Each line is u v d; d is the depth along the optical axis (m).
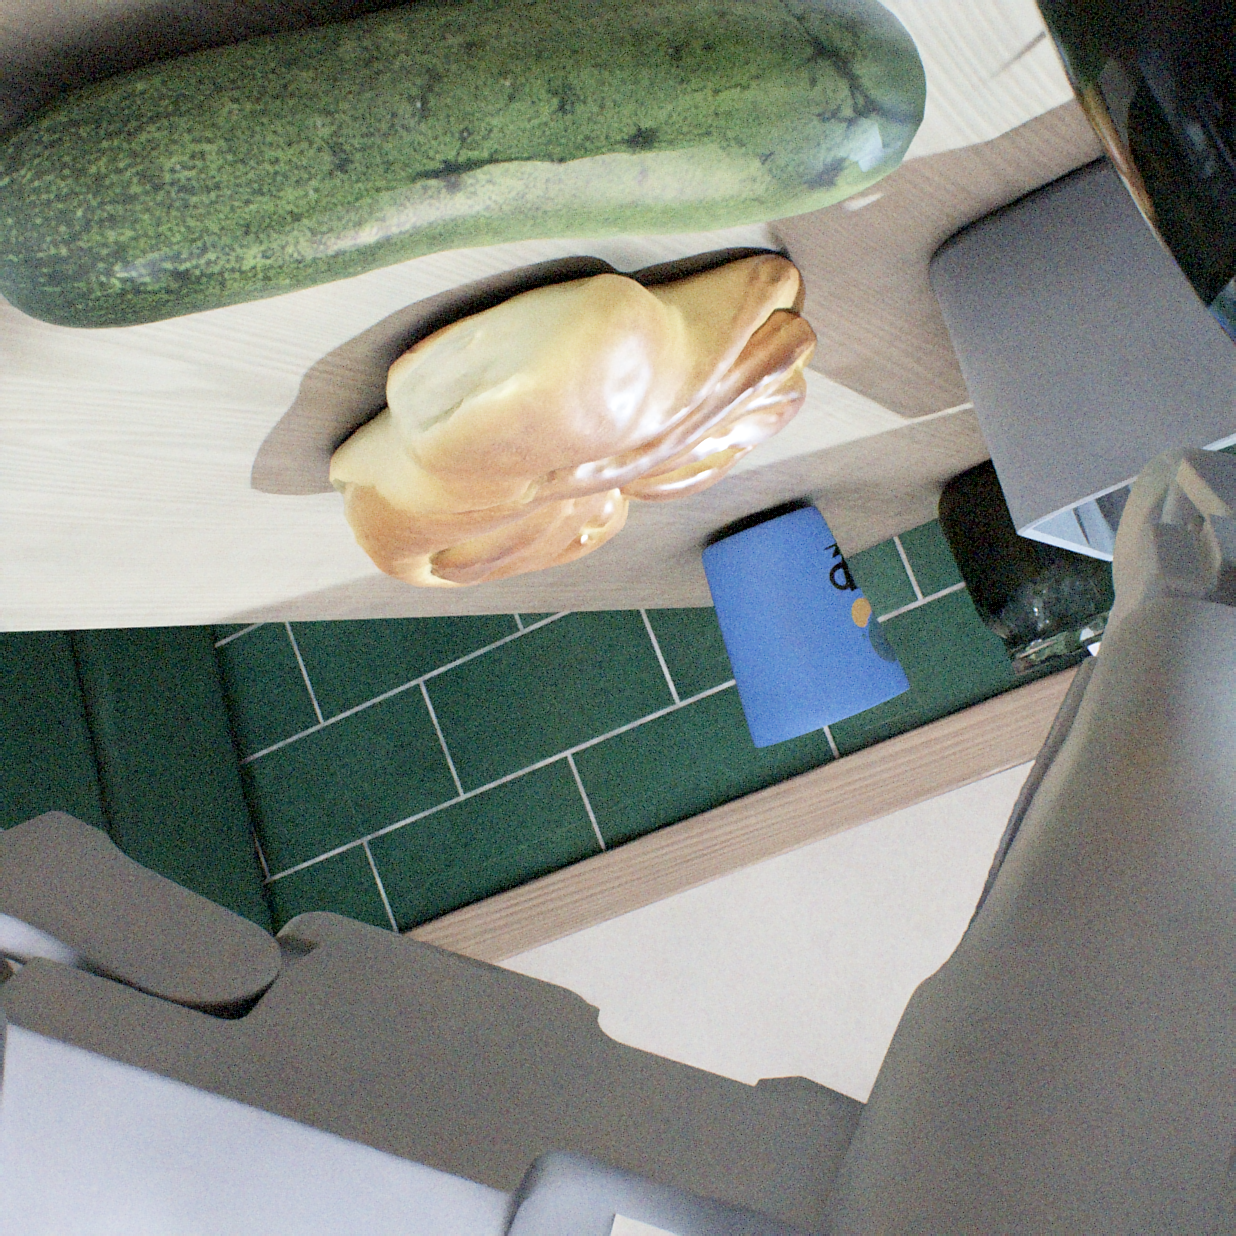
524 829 1.300
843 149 0.293
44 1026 0.103
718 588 0.883
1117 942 0.098
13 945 0.113
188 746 1.315
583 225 0.281
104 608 0.570
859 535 1.106
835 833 1.193
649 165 0.274
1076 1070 0.092
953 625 1.166
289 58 0.253
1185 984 0.095
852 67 0.288
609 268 0.434
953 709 1.167
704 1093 0.111
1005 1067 0.093
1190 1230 0.084
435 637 1.328
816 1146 0.109
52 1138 0.105
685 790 1.247
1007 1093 0.092
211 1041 0.105
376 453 0.463
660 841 1.244
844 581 0.874
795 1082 0.120
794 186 0.292
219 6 0.257
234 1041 0.106
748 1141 0.108
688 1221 0.103
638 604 1.030
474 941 1.308
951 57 0.385
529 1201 0.105
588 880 1.268
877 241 0.499
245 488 0.499
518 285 0.421
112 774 1.238
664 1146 0.105
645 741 1.259
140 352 0.373
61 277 0.251
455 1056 0.109
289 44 0.256
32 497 0.437
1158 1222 0.085
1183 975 0.095
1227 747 0.112
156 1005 0.107
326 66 0.254
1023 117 0.442
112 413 0.401
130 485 0.457
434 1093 0.105
